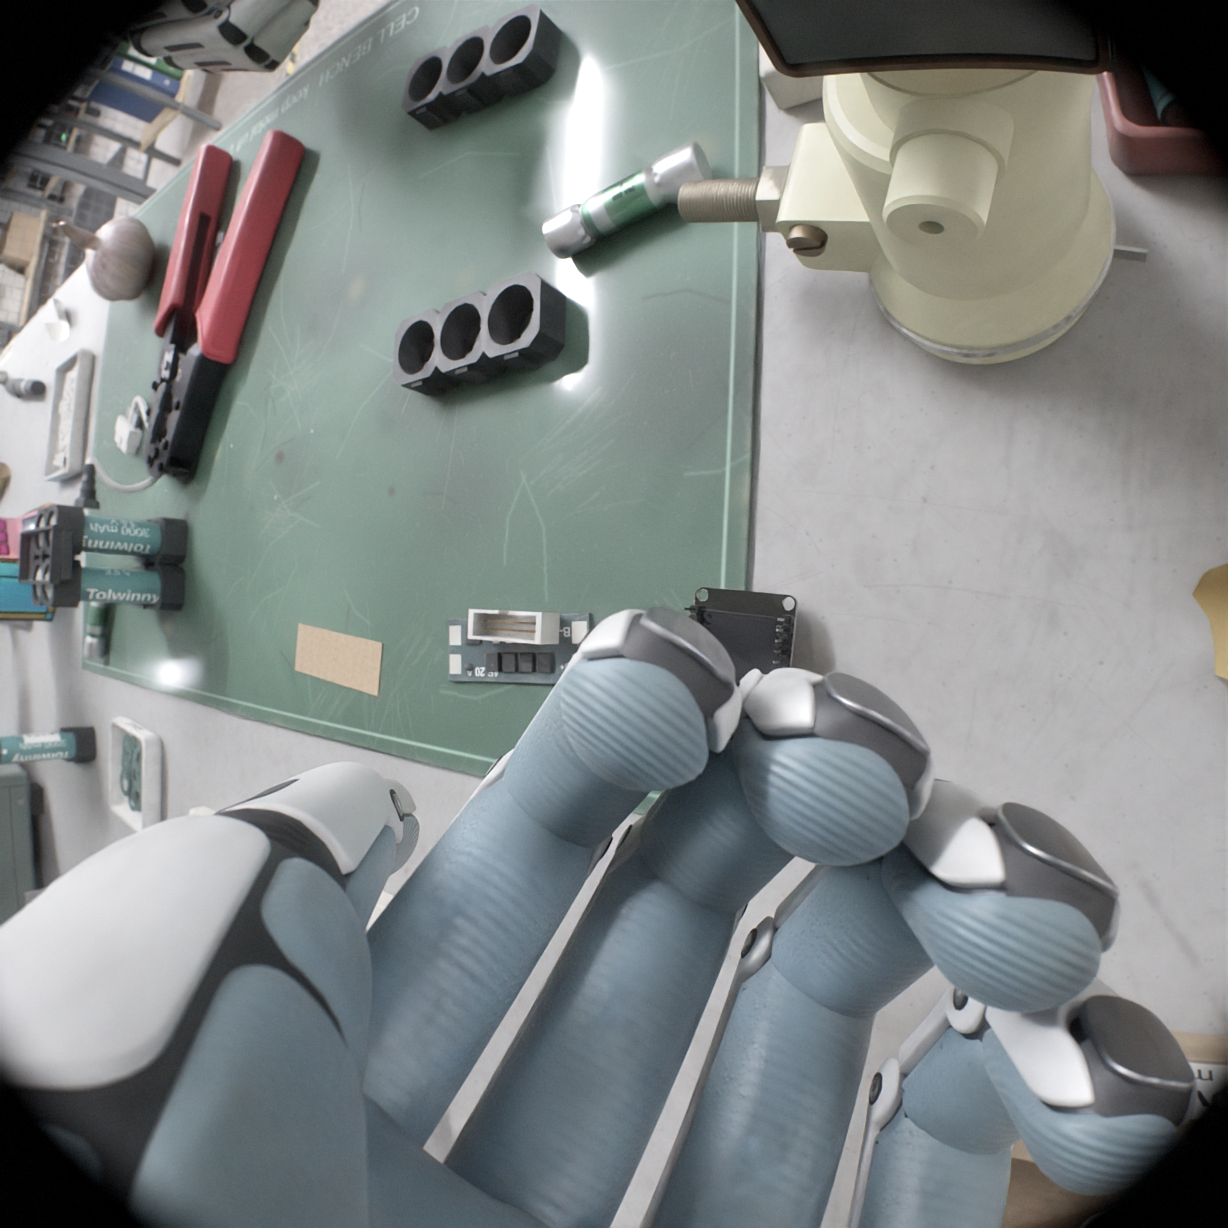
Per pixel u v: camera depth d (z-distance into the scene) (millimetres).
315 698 282
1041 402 139
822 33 71
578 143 209
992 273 112
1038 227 100
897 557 156
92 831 455
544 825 73
